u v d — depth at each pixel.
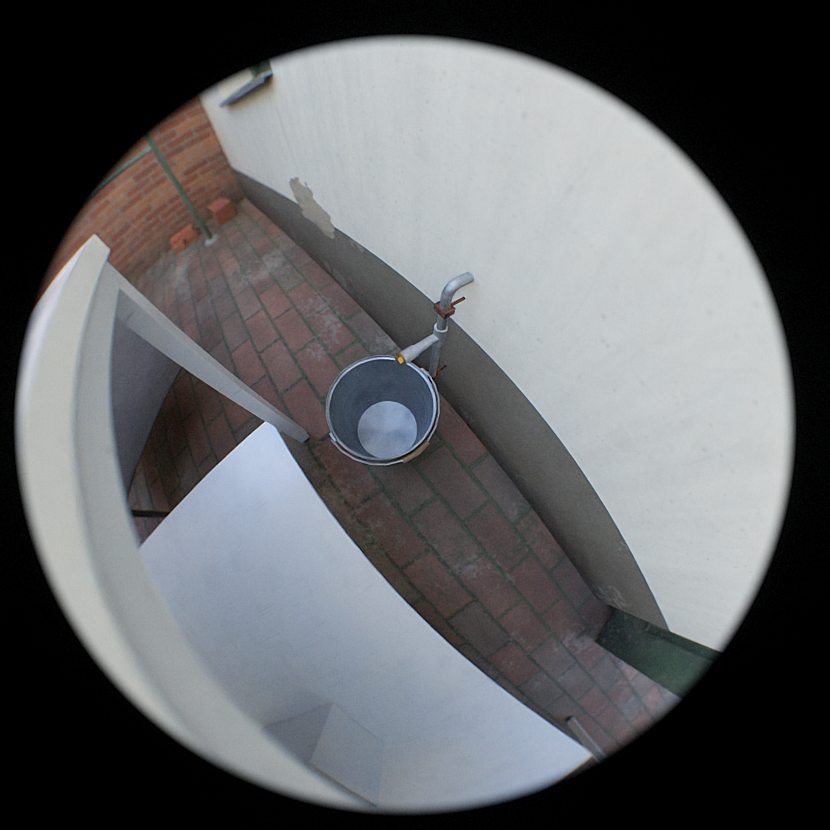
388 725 0.406
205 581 0.531
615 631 0.571
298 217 0.877
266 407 0.572
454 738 0.382
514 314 0.383
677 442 0.213
